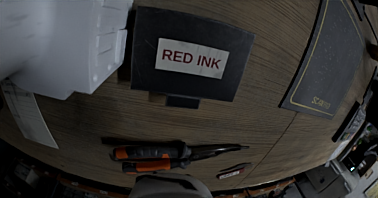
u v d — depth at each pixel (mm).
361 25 125
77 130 178
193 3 117
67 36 53
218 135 217
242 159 271
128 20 114
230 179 320
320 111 234
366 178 684
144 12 100
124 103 165
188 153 202
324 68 172
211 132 211
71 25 51
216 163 263
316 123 262
